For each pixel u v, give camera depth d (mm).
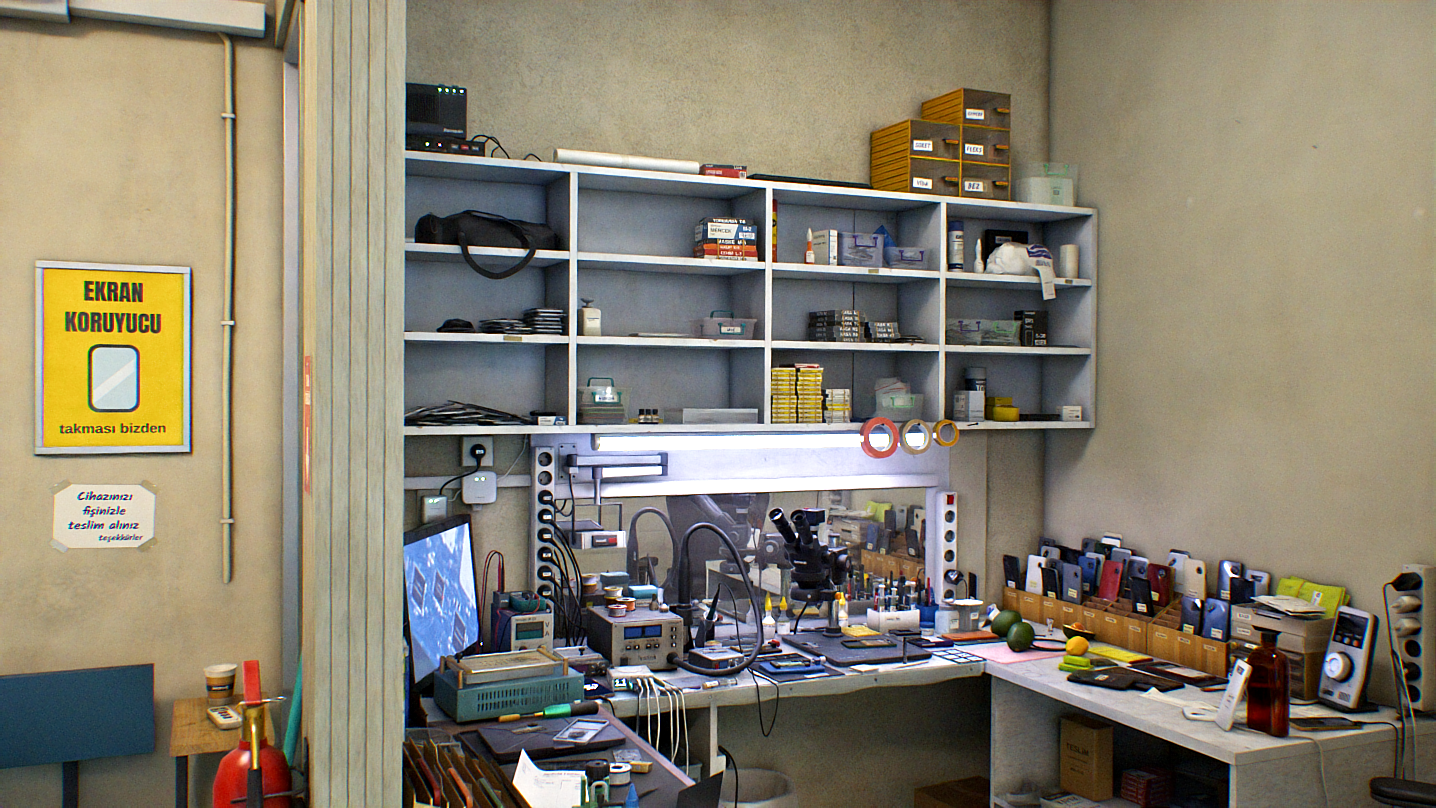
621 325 3284
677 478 3352
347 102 1632
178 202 2836
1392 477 2753
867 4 3593
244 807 1642
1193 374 3306
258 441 2915
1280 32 3042
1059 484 3821
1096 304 3661
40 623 2732
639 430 3062
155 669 2830
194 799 2868
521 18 3165
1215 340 3234
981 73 3765
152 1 2740
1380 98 2783
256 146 2904
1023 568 3859
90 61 2756
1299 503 2986
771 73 3466
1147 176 3468
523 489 3185
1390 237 2759
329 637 1632
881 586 3478
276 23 2850
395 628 1668
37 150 2716
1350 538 2853
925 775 3717
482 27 3123
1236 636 2956
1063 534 3802
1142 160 3487
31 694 2633
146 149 2806
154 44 2810
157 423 2818
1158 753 3355
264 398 2919
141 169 2803
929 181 3423
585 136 3241
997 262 3598
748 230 3211
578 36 3229
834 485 3537
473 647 3023
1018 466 3845
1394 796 2379
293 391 2913
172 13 2757
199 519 2864
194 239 2851
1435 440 2657
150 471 2819
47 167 2724
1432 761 2614
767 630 3392
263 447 2920
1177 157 3362
